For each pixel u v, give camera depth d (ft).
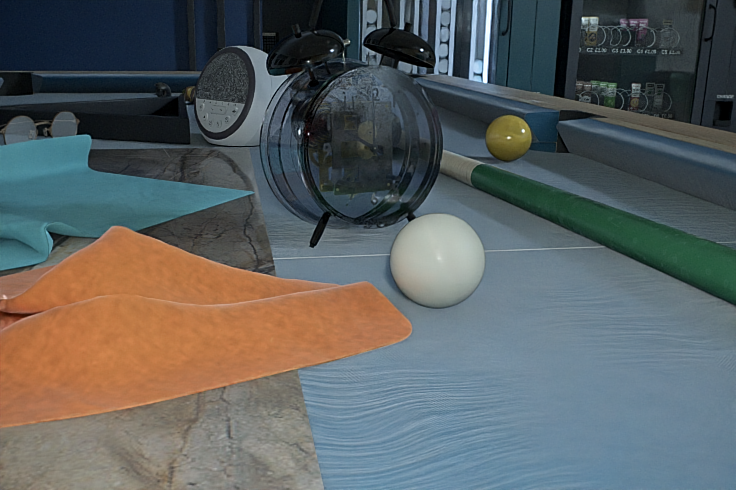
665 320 1.162
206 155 2.592
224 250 1.470
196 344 0.980
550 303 1.227
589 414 0.865
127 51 9.337
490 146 2.571
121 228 1.080
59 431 0.794
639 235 1.419
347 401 0.885
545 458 0.772
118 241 1.055
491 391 0.918
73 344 0.915
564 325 1.134
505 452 0.782
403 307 1.196
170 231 1.601
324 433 0.813
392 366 0.982
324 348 1.016
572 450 0.788
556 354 1.029
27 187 1.978
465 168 2.155
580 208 1.613
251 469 0.734
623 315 1.180
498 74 9.768
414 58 1.640
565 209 1.658
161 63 9.456
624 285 1.325
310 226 1.685
